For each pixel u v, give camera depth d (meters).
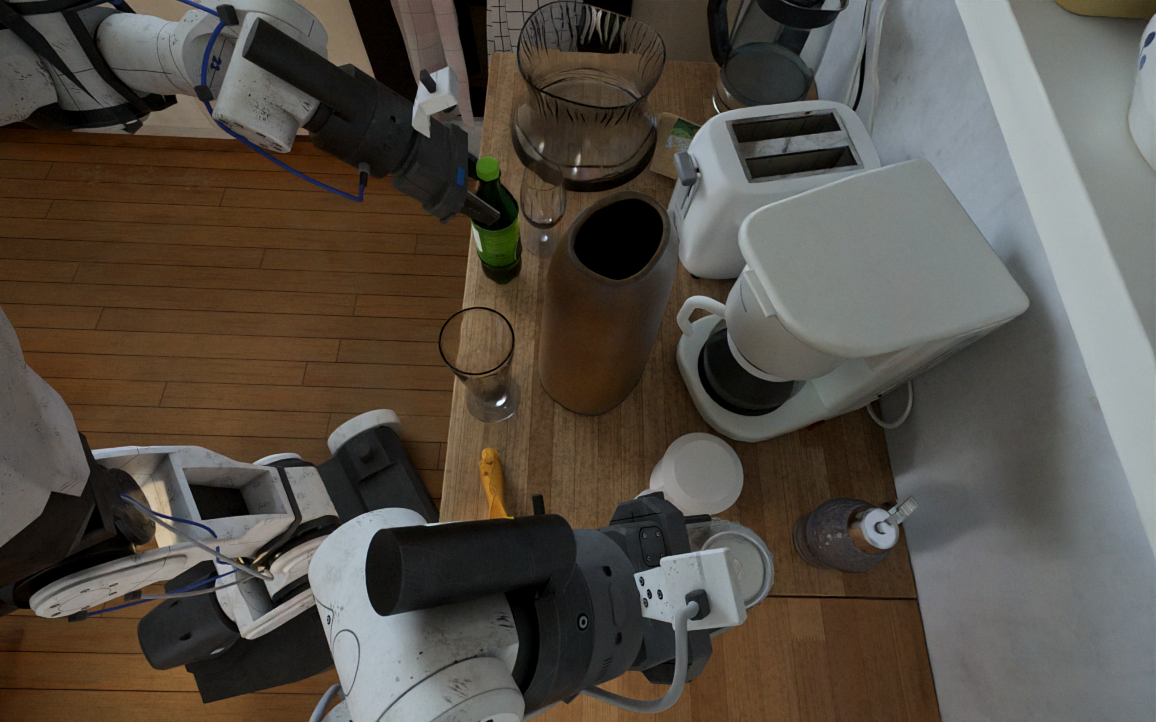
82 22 0.532
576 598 0.284
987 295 0.510
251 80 0.475
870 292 0.506
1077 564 0.484
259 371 1.732
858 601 0.687
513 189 0.906
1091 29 0.200
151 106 0.602
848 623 0.677
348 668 0.236
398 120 0.549
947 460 0.649
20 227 1.895
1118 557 0.449
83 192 1.959
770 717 0.636
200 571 1.351
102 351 1.736
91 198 1.951
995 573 0.573
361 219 1.963
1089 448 0.477
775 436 0.736
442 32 1.463
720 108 0.955
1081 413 0.485
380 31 1.561
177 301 1.812
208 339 1.766
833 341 0.485
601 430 0.757
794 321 0.492
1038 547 0.524
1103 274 0.164
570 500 0.719
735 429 0.722
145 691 1.396
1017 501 0.549
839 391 0.692
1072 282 0.174
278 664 1.282
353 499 1.430
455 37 1.477
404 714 0.211
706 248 0.780
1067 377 0.500
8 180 1.966
